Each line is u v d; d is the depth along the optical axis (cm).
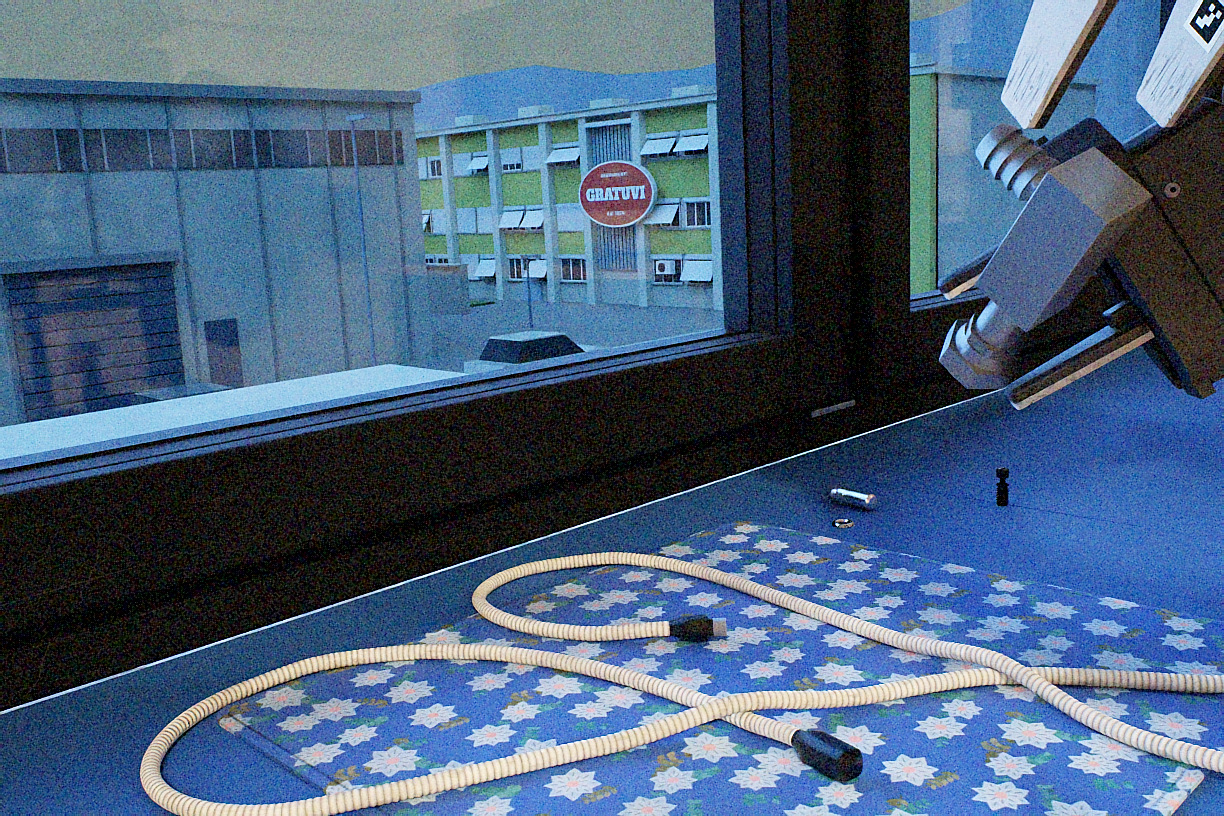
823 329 90.2
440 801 41.5
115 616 54.7
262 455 57.0
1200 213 44.2
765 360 85.3
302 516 58.9
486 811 40.7
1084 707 44.6
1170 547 65.9
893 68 93.8
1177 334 44.6
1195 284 44.3
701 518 76.6
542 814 40.3
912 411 105.3
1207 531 68.4
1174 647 51.6
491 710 48.8
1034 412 105.3
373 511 62.0
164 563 53.9
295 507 58.6
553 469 71.1
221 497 55.6
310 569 62.0
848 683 49.6
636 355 81.1
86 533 51.2
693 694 47.7
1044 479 82.0
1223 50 38.0
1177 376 47.9
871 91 92.0
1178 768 41.2
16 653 51.7
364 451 61.2
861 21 91.5
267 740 47.1
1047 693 45.9
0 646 51.2
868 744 44.1
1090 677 47.8
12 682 51.7
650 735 44.5
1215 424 96.7
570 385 71.5
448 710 49.0
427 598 63.7
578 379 72.1
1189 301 44.4
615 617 58.8
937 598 59.2
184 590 57.1
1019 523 71.9
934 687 47.9
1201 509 72.9
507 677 52.1
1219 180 43.9
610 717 47.5
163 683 53.9
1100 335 47.8
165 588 56.4
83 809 42.7
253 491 56.8
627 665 52.7
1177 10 39.6
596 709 48.4
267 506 57.4
